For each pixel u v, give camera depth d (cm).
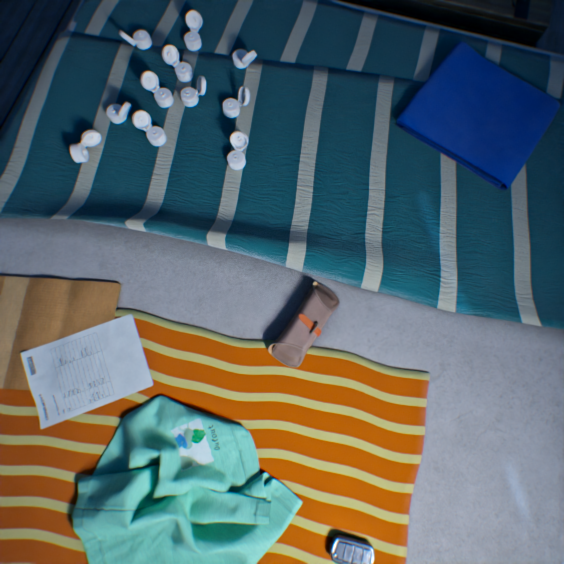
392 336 72.1
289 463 65.7
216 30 89.0
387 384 69.5
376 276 71.9
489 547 63.5
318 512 63.9
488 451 67.4
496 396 69.8
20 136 79.8
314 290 70.5
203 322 71.8
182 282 73.7
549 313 71.7
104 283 72.5
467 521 64.4
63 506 63.1
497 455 67.2
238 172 79.5
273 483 64.3
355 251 73.0
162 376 68.8
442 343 72.0
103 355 69.0
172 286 73.4
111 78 84.5
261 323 72.0
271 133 82.1
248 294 73.4
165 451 61.0
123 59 85.8
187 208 76.5
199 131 81.7
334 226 76.8
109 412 67.0
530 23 107.1
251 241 70.1
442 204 78.9
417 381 69.8
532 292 74.1
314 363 70.1
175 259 74.8
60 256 74.2
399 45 89.3
